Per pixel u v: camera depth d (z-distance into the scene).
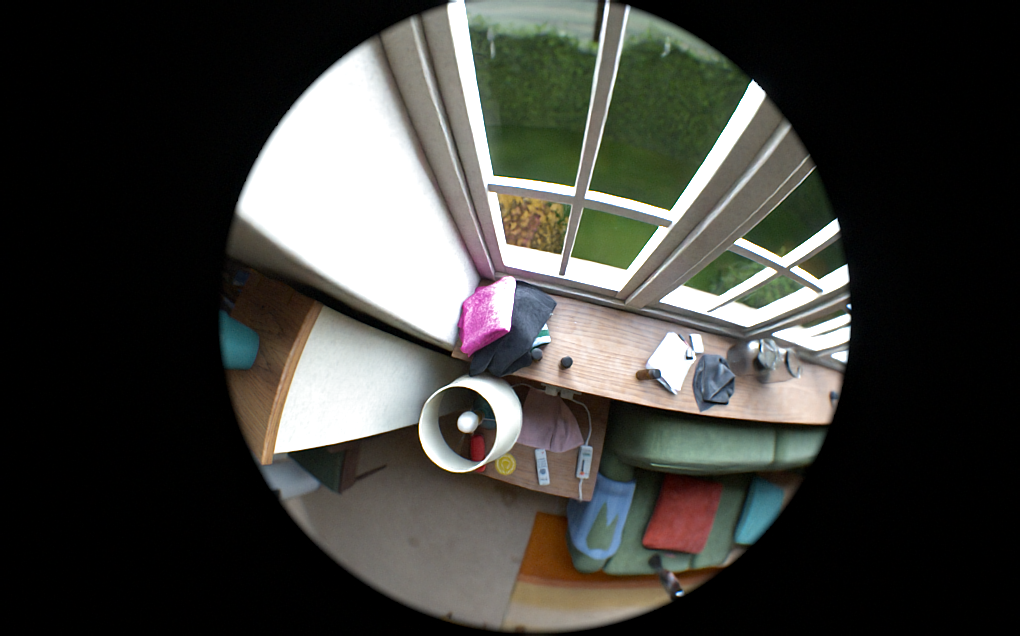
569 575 0.879
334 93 0.107
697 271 0.382
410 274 0.327
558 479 0.714
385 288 0.277
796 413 0.446
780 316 0.398
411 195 0.277
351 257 0.207
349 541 0.871
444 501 1.090
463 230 0.443
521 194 0.346
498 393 0.481
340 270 0.196
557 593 0.818
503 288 0.554
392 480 1.120
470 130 0.241
